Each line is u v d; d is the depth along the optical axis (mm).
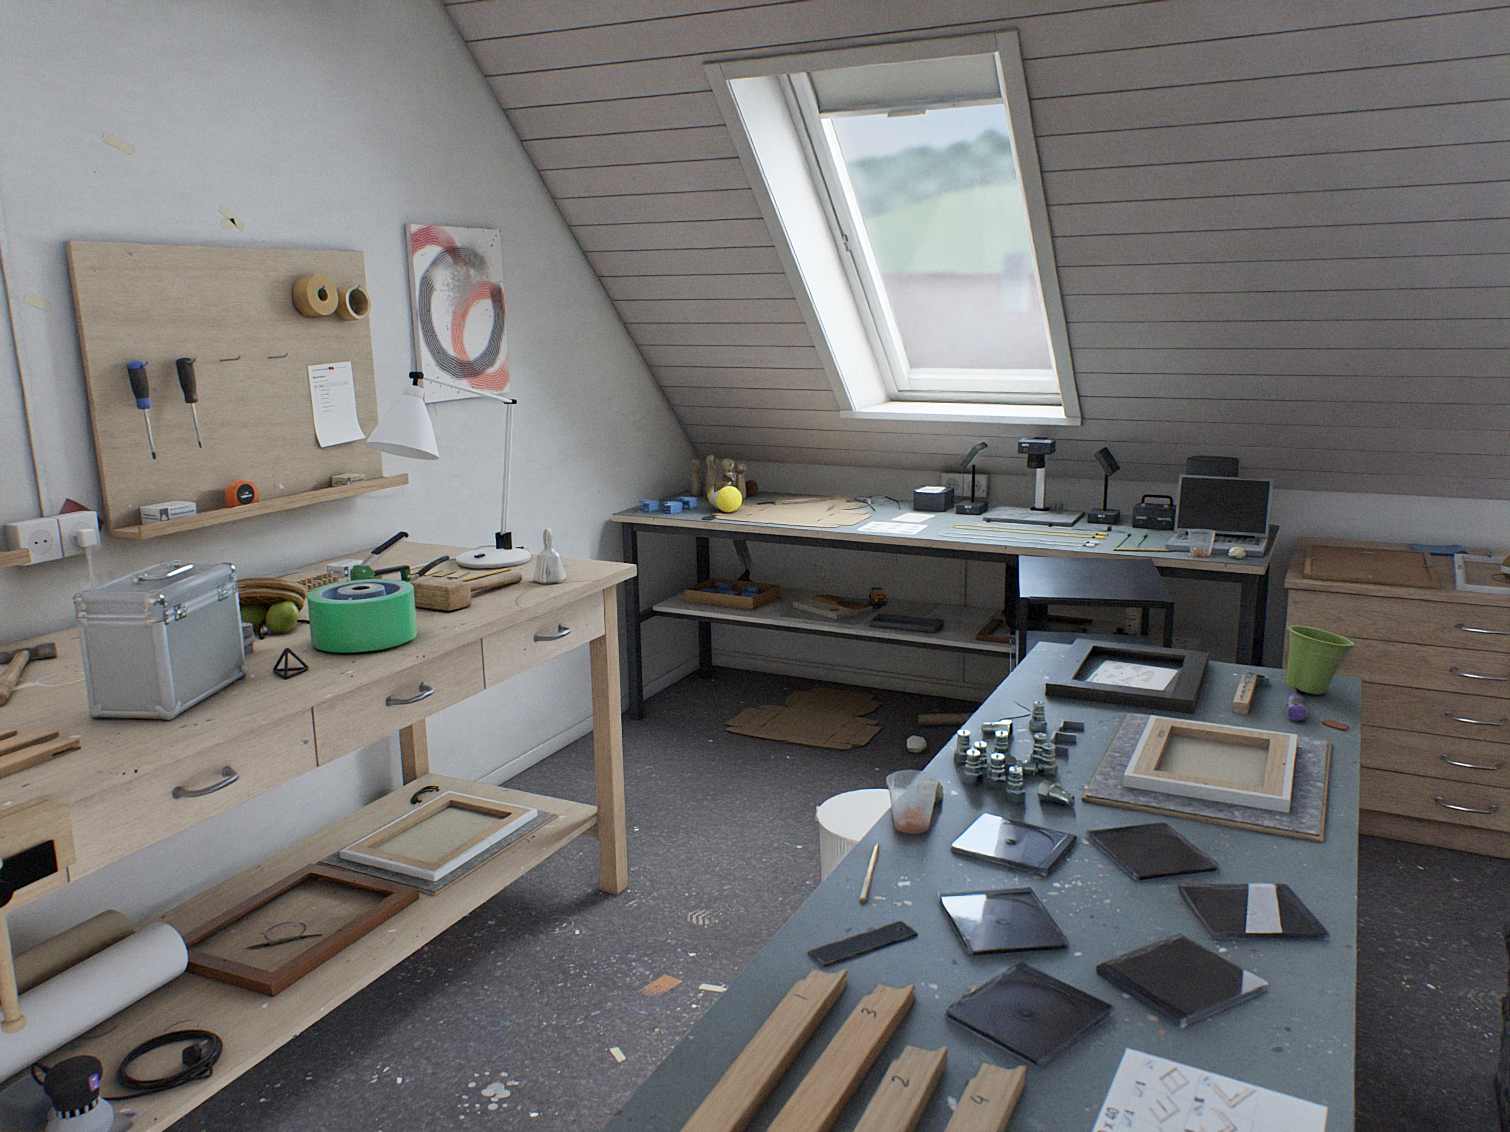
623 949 3005
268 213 2998
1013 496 4513
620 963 2944
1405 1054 2580
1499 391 3477
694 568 5106
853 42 3162
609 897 3261
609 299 4363
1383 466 3867
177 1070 2225
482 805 3257
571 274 4143
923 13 3032
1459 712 3377
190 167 2796
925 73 3495
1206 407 3885
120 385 2650
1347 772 2007
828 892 1628
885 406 4566
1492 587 3317
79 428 2608
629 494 4594
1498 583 3424
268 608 2597
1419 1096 2451
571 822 3206
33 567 2545
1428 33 2706
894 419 4380
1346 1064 1268
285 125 3024
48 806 1707
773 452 4860
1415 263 3205
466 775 3864
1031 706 2332
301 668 2293
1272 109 2963
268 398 3003
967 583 4663
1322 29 2767
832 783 3983
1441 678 3378
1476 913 3142
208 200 2845
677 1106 1211
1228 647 3980
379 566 3154
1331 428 3796
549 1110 2428
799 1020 1317
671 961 2949
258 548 3052
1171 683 2456
